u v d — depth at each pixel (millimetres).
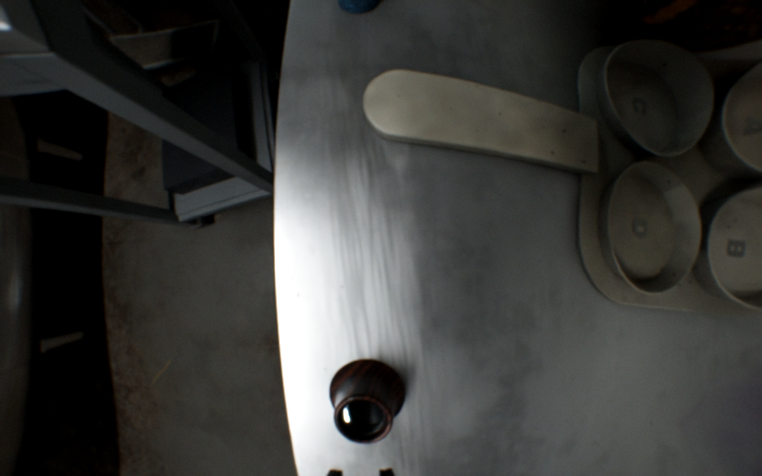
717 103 146
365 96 152
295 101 163
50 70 210
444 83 152
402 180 162
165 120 333
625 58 154
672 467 158
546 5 163
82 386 1063
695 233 143
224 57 991
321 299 161
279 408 1056
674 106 156
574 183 161
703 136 153
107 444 1058
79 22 224
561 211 161
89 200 504
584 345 160
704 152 156
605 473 158
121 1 956
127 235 1071
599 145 158
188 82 753
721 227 155
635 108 156
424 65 163
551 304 160
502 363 160
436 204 162
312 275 162
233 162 556
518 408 160
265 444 1053
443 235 161
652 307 160
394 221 162
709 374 158
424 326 161
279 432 1054
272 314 1061
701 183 157
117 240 1072
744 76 142
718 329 159
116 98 254
